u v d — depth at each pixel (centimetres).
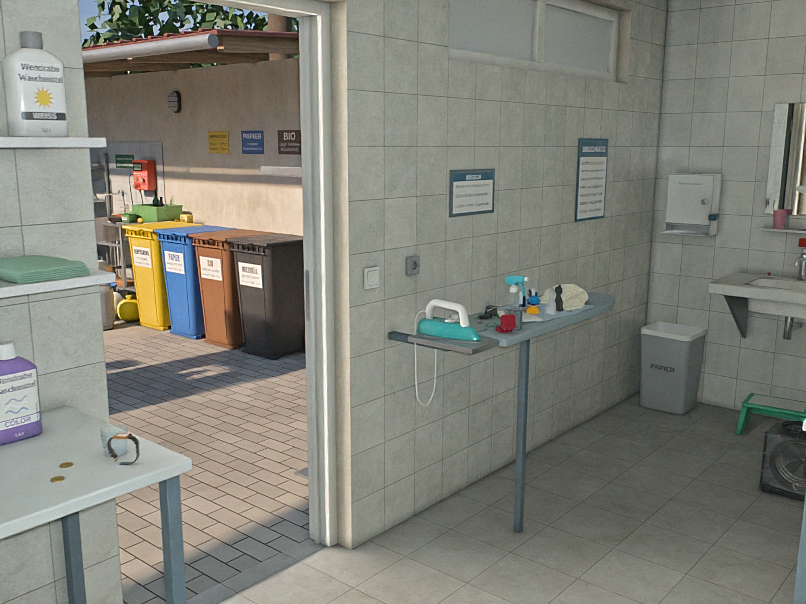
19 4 194.8
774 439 369.1
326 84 286.8
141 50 558.3
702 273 491.4
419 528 338.2
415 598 286.1
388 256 313.5
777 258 461.7
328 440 313.0
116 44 590.3
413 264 325.6
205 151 748.5
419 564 309.2
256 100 691.0
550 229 408.2
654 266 510.7
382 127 300.9
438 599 285.5
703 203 467.6
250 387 533.0
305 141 295.4
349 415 309.1
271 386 535.4
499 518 347.5
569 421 454.1
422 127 318.9
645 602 284.0
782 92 446.7
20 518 152.6
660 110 492.6
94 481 169.0
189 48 525.5
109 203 868.4
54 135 188.1
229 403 500.0
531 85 376.3
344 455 314.5
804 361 460.7
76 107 209.2
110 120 846.8
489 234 366.0
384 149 303.4
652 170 495.5
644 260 504.6
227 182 734.2
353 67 284.9
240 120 708.9
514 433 408.0
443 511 353.9
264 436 443.9
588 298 372.3
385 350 319.9
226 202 739.7
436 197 332.0
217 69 718.8
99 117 860.0
